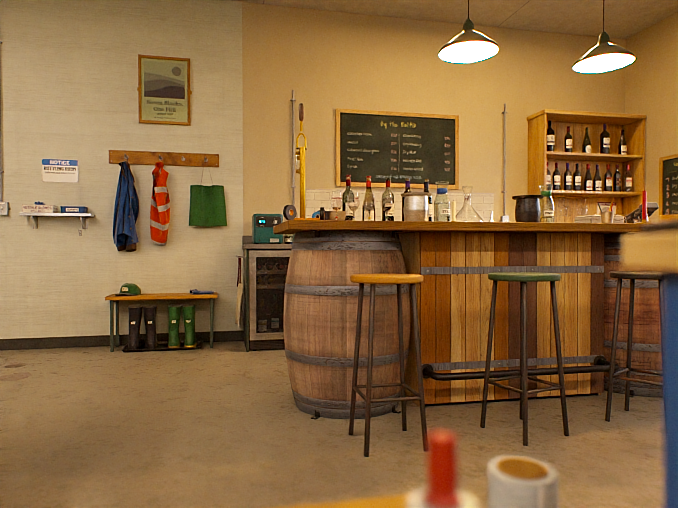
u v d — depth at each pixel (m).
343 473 1.988
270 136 5.002
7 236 4.526
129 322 4.447
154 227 4.693
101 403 2.922
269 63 4.993
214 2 4.879
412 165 5.297
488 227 2.691
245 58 4.945
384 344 2.610
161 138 4.789
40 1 4.565
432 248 2.816
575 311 3.008
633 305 2.721
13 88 4.525
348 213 3.109
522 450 2.218
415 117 5.299
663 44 5.347
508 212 5.551
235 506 1.734
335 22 5.128
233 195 4.933
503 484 0.867
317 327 2.589
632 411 2.763
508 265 2.915
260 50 4.974
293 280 2.720
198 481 1.923
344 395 2.596
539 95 5.616
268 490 1.849
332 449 2.229
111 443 2.310
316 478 1.945
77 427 2.525
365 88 5.200
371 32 5.208
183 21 4.821
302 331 2.641
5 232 4.522
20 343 4.556
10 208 4.525
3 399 3.015
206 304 4.889
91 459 2.134
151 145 4.771
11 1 4.517
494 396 2.907
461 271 2.851
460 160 5.427
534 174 5.469
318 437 2.373
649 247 0.584
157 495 1.815
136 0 4.732
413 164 5.299
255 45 4.964
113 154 4.685
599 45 3.175
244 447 2.255
